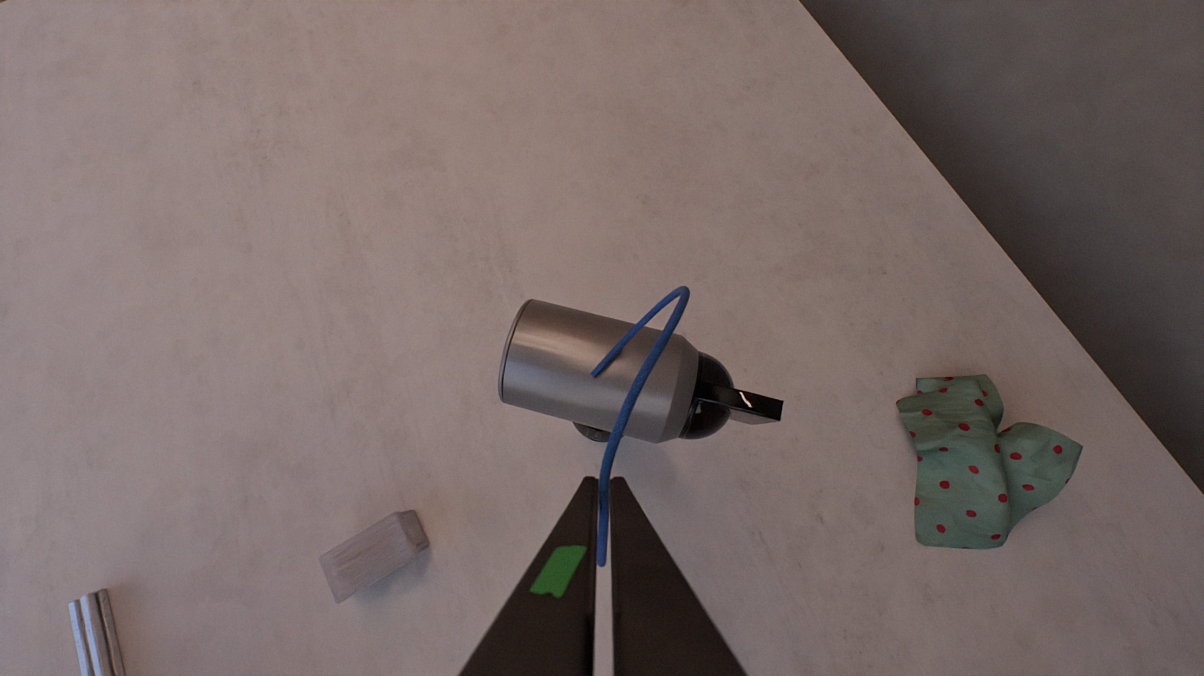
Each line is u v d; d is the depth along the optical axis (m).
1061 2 0.488
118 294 0.560
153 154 0.609
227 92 0.631
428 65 0.633
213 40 0.654
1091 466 0.482
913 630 0.449
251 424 0.516
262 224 0.579
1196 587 0.452
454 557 0.476
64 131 0.622
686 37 0.634
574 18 0.647
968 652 0.443
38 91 0.640
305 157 0.602
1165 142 0.464
